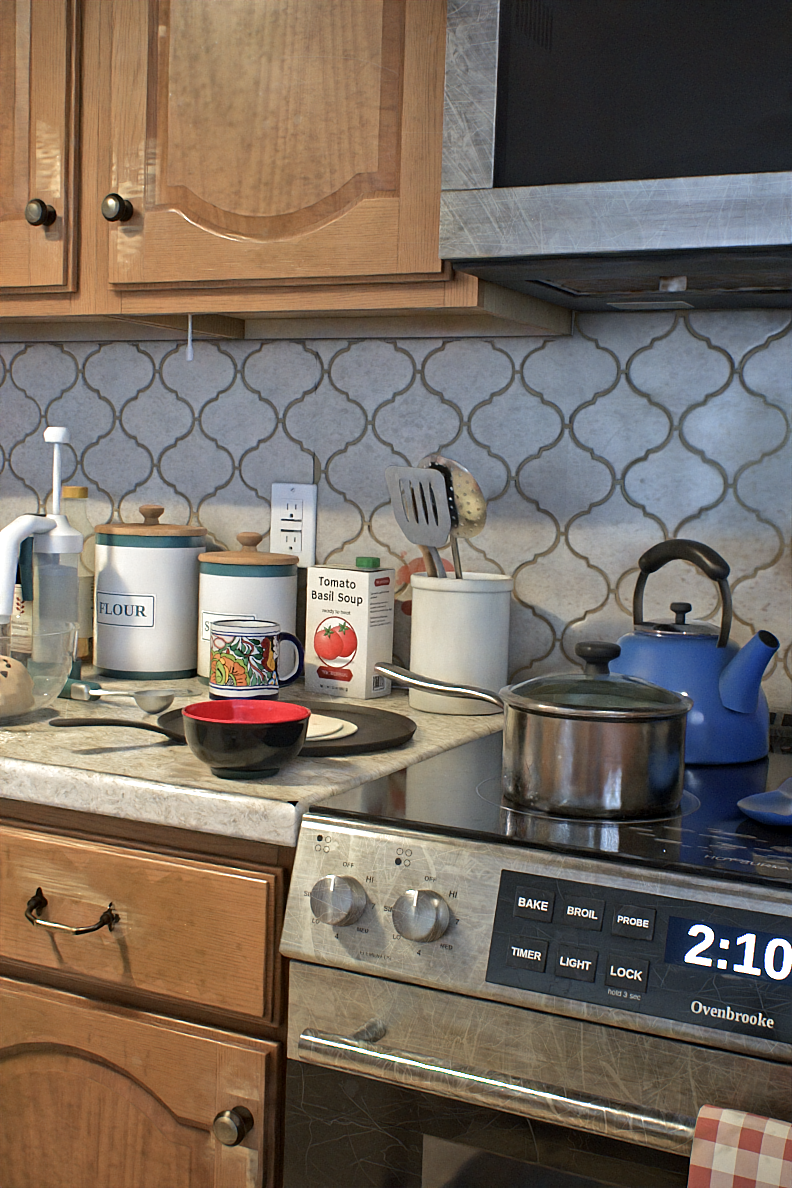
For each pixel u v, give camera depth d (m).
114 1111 1.345
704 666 1.450
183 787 1.273
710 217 1.261
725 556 1.677
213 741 1.279
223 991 1.278
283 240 1.553
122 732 1.508
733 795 1.306
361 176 1.510
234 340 1.961
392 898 1.160
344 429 1.892
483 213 1.356
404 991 1.156
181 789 1.271
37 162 1.695
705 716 1.430
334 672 1.792
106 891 1.330
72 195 1.686
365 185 1.511
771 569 1.654
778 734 1.616
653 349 1.700
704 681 1.442
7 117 1.714
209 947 1.281
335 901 1.154
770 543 1.653
